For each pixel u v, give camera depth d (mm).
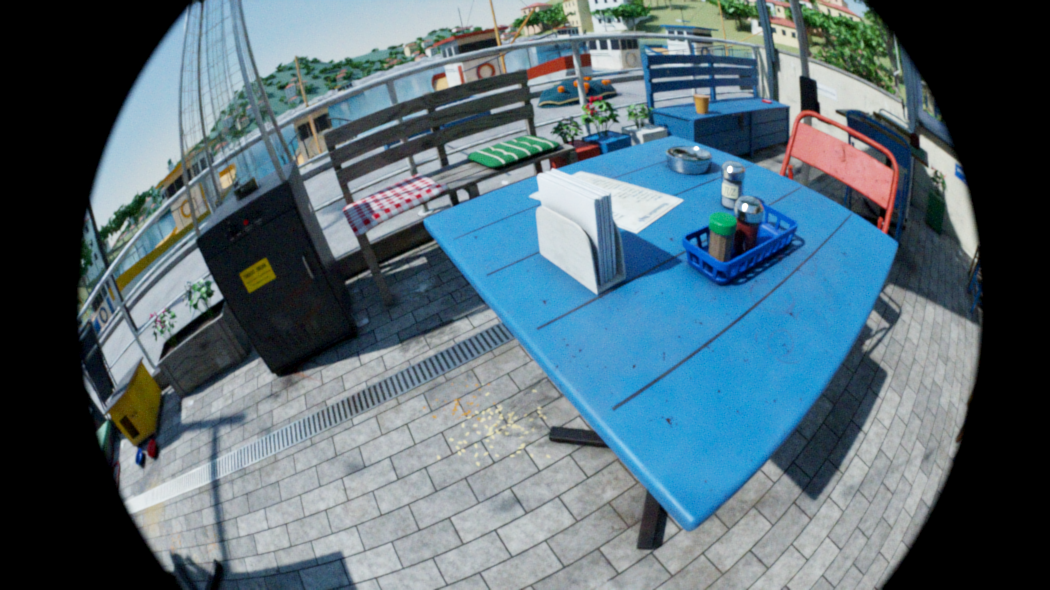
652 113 2498
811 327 371
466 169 1891
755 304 420
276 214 1238
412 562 870
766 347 367
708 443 302
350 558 873
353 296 1966
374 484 1091
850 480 737
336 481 1104
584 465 1064
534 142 1923
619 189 708
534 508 980
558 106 4806
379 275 1730
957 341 797
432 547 909
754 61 2680
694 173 725
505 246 610
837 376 1053
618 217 624
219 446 1229
